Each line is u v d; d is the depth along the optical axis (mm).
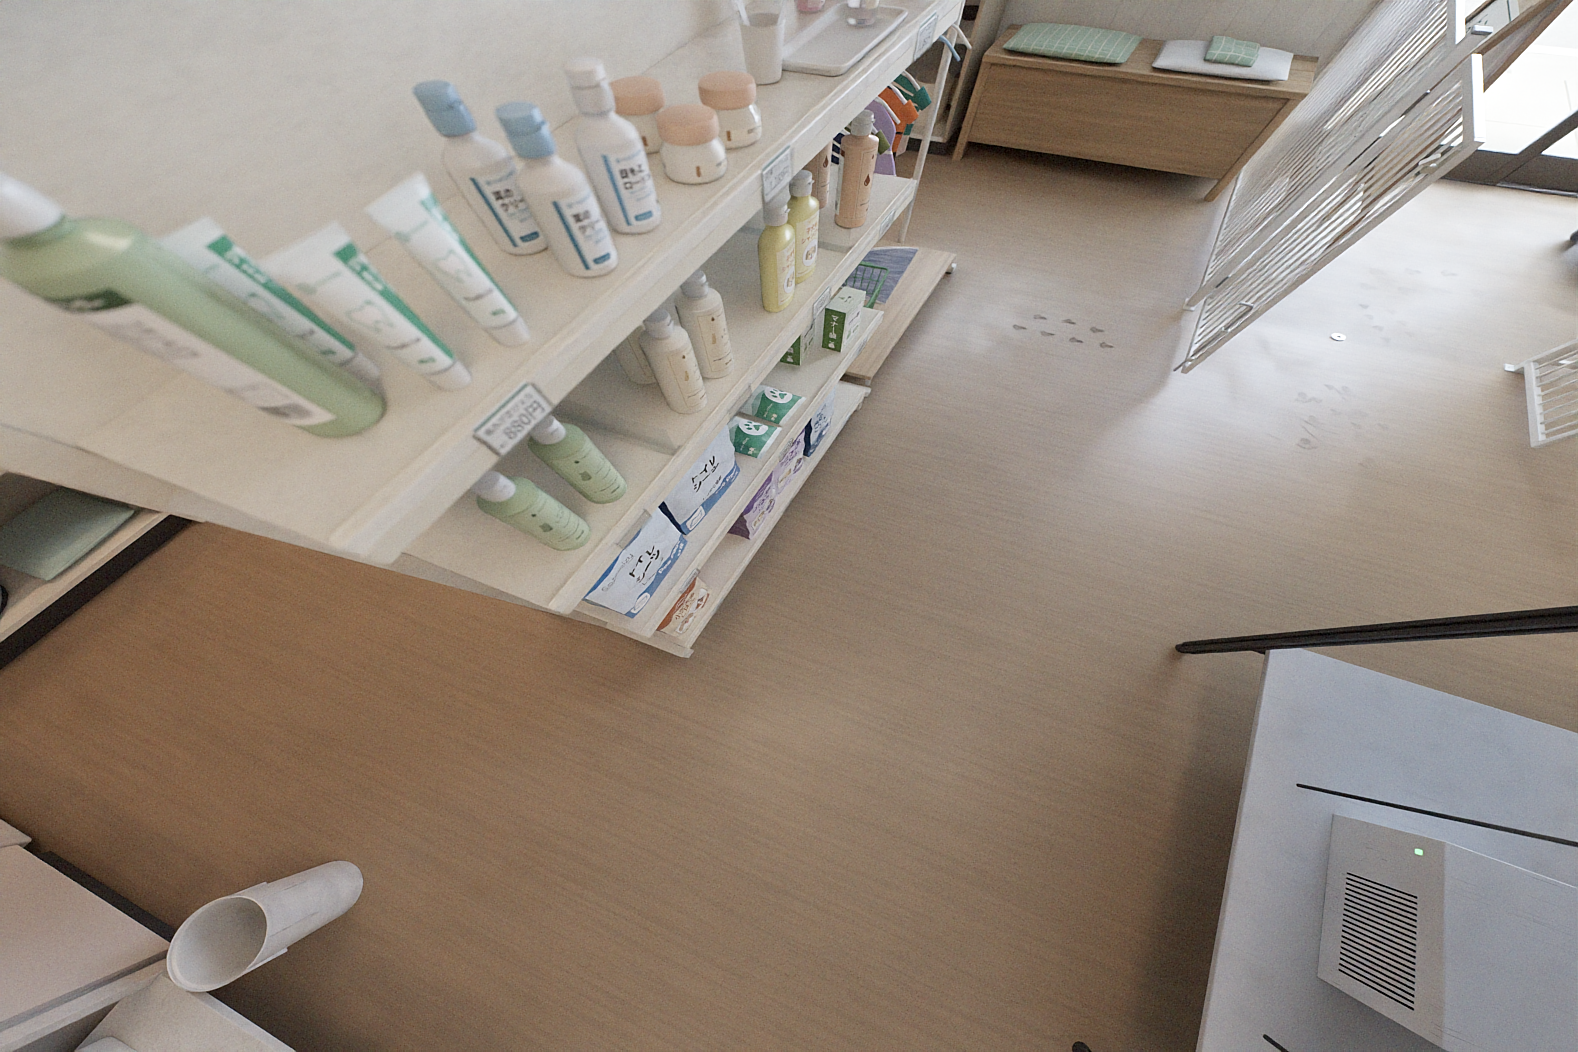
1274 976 778
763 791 1110
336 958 994
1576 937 670
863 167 704
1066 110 1972
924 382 1659
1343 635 853
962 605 1298
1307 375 1627
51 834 1110
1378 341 1688
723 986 958
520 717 1198
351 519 275
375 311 256
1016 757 1128
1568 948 665
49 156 254
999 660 1229
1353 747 923
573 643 1279
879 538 1395
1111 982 945
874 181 861
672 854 1060
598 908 1020
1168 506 1416
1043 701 1182
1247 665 1207
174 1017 850
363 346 344
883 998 943
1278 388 1605
